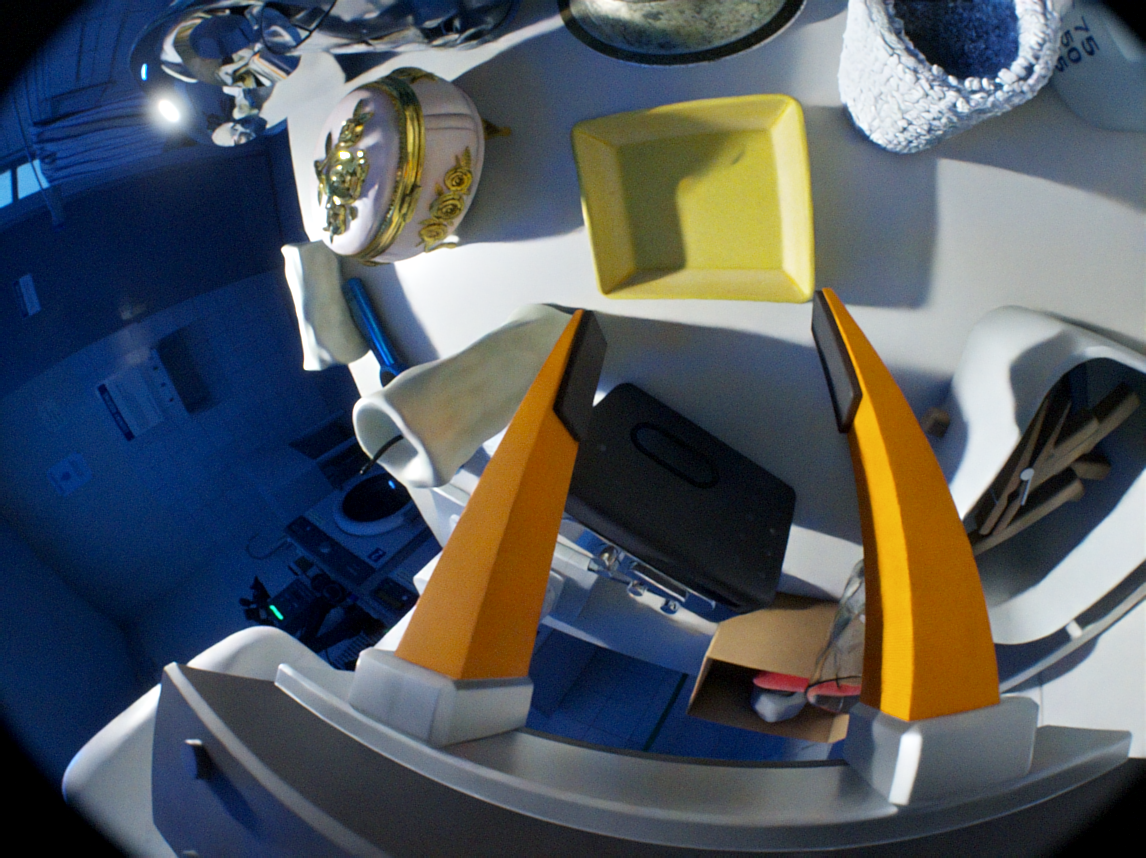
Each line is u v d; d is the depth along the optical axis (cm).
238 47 7.9
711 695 34.9
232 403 198.3
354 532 132.7
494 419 15.0
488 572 5.1
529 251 18.9
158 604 139.1
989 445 8.1
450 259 21.4
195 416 175.4
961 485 9.2
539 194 16.8
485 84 14.0
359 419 13.3
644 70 11.3
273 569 181.9
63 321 75.8
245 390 205.6
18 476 63.5
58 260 63.4
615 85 12.2
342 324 26.6
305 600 153.7
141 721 6.7
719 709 33.0
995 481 10.5
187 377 166.9
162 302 125.7
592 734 107.7
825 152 10.7
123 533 127.8
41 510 76.0
